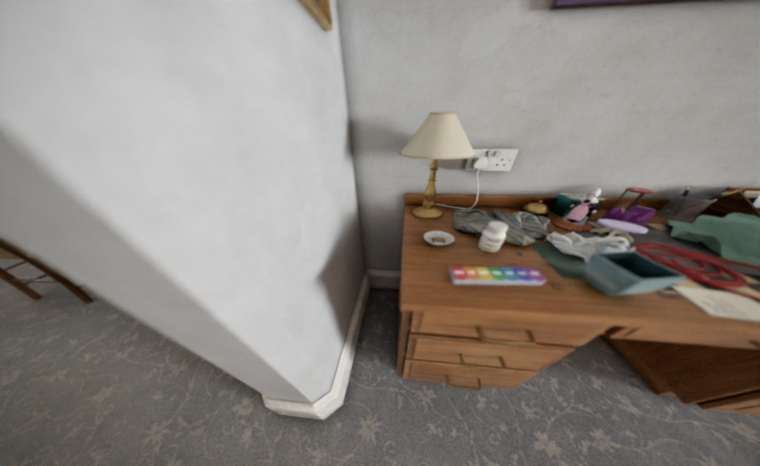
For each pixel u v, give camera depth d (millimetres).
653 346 795
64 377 852
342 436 683
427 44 554
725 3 463
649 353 807
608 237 538
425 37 545
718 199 705
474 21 518
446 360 596
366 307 1157
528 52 546
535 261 512
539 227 611
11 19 109
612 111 611
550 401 761
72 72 127
